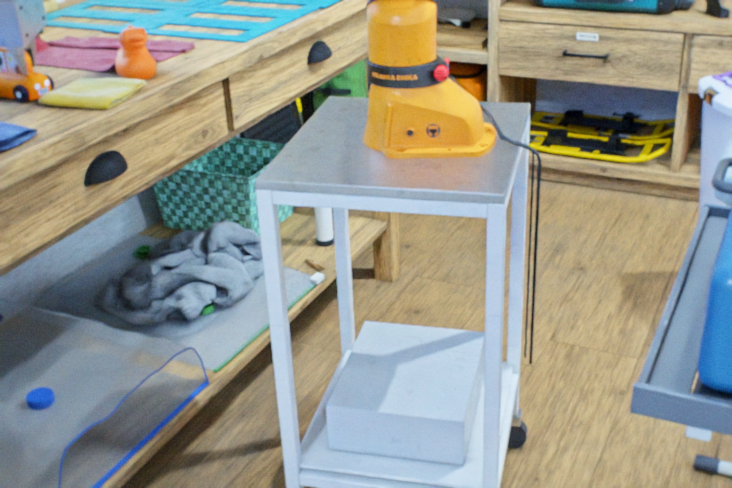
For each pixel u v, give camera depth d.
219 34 1.882
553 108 3.743
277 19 1.978
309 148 1.559
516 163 1.529
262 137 3.053
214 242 2.255
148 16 2.059
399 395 1.712
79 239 2.485
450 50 3.301
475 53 3.264
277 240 1.495
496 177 1.415
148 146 1.626
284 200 1.450
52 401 1.714
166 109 1.654
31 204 1.397
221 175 2.493
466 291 2.688
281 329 1.562
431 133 1.507
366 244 2.562
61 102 1.500
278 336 1.570
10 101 1.550
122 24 2.020
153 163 1.646
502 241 1.391
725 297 0.707
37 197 1.406
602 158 3.247
